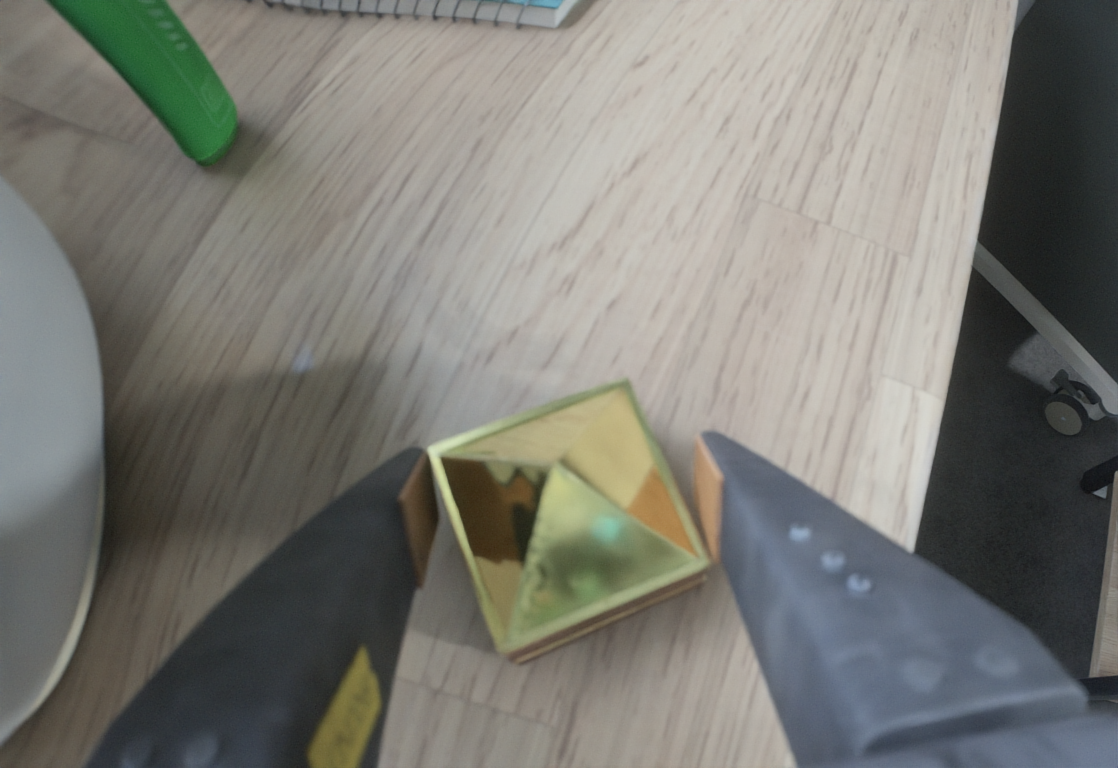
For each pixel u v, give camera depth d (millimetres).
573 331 157
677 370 162
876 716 69
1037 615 1301
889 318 181
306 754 59
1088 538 1371
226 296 132
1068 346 1214
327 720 65
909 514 171
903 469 173
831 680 76
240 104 140
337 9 154
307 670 65
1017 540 1322
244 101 141
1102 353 1199
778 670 96
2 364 63
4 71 122
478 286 152
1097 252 1050
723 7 193
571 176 165
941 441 1320
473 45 165
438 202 153
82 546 88
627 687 144
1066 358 1238
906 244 189
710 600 153
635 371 159
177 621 117
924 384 180
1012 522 1327
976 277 1433
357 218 146
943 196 197
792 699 90
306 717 61
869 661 76
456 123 159
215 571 122
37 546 71
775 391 168
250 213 137
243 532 126
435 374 146
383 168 151
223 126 128
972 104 211
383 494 104
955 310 189
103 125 127
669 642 149
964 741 61
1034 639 84
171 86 108
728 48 189
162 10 101
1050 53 834
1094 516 1387
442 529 140
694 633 151
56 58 127
